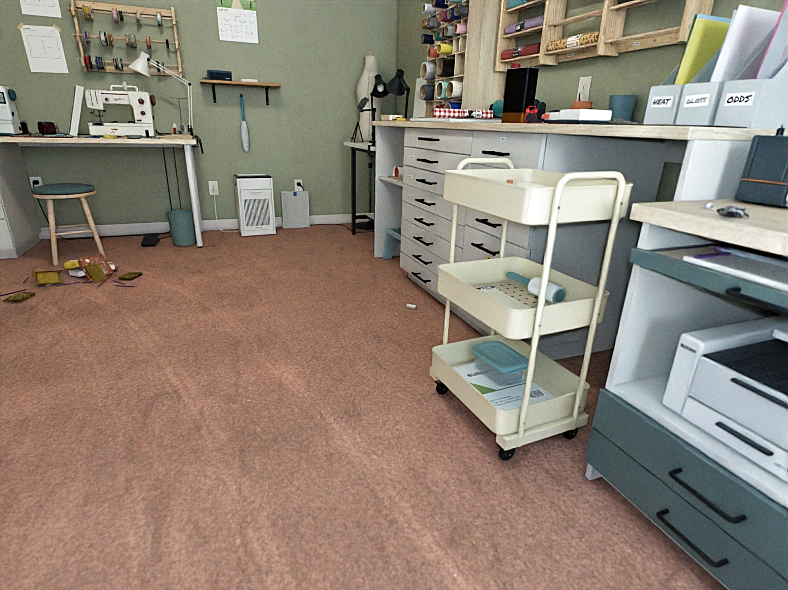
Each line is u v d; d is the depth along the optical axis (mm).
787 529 767
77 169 3349
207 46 3381
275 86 3505
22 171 3133
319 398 1547
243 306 2288
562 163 1532
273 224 3705
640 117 1793
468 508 1120
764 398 825
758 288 770
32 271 2533
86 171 3373
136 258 3008
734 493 844
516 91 1685
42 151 3238
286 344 1913
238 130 3650
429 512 1105
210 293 2445
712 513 888
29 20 2978
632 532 1066
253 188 3544
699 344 933
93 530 1032
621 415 1073
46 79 3111
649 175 1693
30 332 1953
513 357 1479
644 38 1682
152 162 3508
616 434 1093
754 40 1209
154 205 3615
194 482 1175
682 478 941
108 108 3291
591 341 1217
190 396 1537
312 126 3845
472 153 1865
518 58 2296
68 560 961
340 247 3412
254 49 3498
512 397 1384
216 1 3304
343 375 1691
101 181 3429
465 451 1315
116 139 2851
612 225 1107
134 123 3178
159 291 2452
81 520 1056
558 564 983
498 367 1408
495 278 1538
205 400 1518
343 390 1597
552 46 2067
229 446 1308
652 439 999
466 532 1054
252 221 3618
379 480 1200
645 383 1123
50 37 3044
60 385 1578
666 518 987
